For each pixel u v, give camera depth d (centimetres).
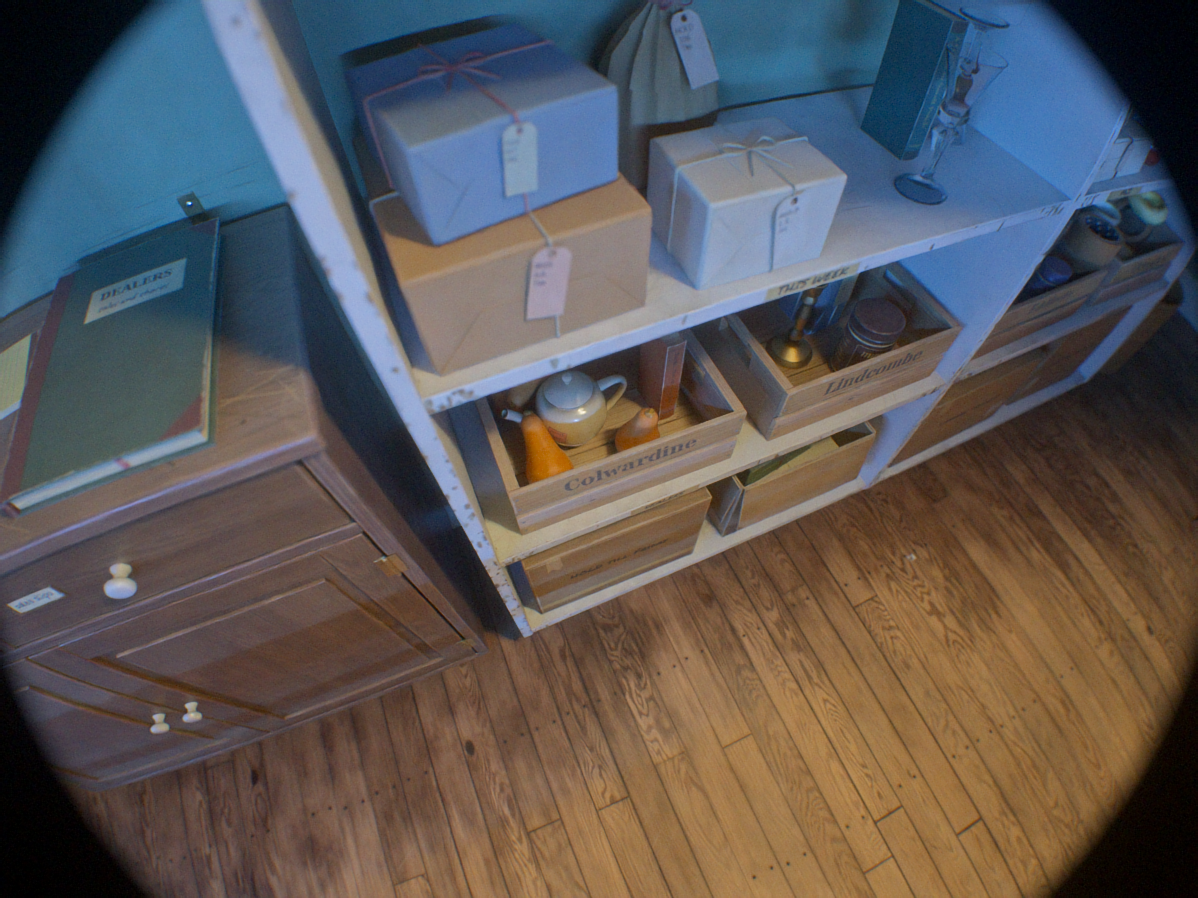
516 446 85.1
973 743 101.8
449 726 107.0
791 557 124.8
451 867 93.5
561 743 105.2
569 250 41.5
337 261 32.0
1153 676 104.8
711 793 99.7
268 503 46.5
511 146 36.1
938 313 84.2
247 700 80.1
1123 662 107.6
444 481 54.7
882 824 95.2
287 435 40.9
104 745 73.7
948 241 57.1
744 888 90.8
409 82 38.2
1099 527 125.8
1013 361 111.2
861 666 111.3
